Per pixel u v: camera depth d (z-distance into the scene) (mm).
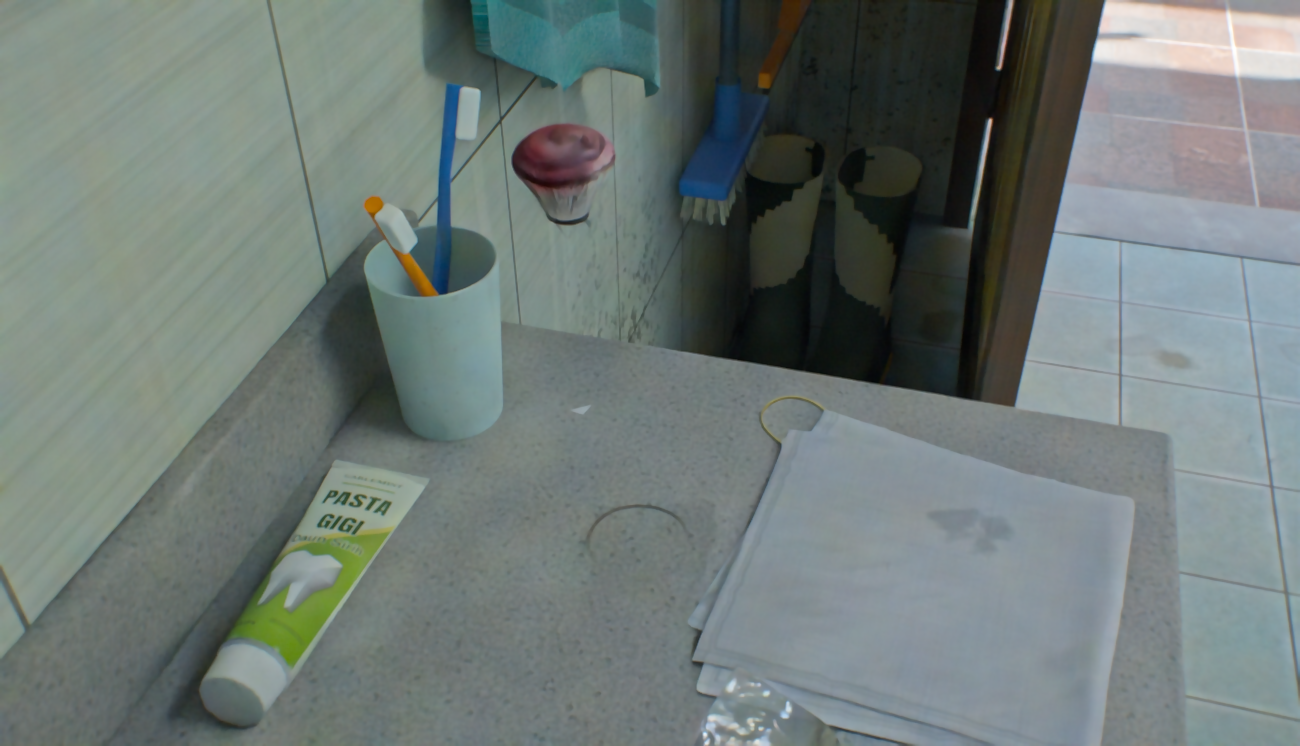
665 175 1390
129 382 539
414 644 581
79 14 474
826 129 2262
